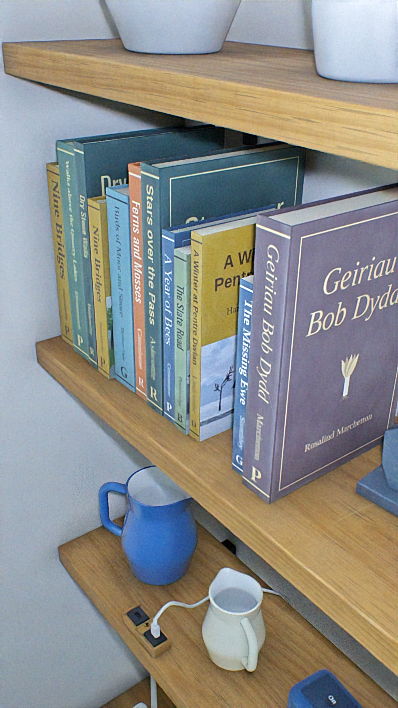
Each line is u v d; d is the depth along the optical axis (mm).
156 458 643
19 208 734
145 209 592
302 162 657
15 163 712
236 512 557
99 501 907
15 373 811
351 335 541
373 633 462
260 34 686
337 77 432
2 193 716
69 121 730
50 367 790
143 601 878
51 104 711
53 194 725
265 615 862
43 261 776
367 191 535
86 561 937
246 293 518
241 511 555
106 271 678
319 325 511
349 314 529
